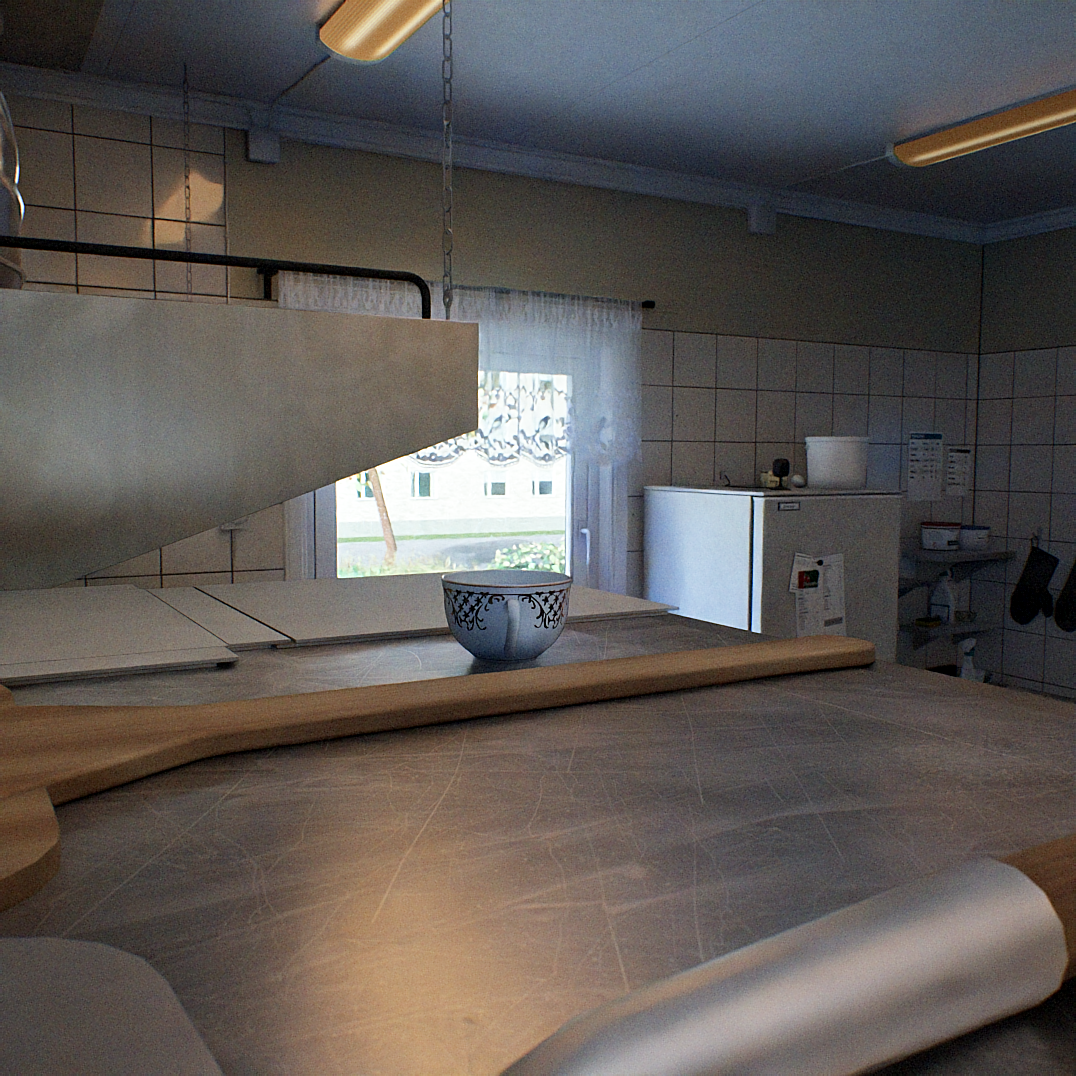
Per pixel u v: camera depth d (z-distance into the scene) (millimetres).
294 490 1232
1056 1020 249
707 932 294
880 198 4072
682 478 3883
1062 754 473
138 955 279
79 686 598
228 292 3025
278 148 3034
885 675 640
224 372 1183
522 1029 244
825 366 4193
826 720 530
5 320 1073
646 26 2446
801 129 3214
